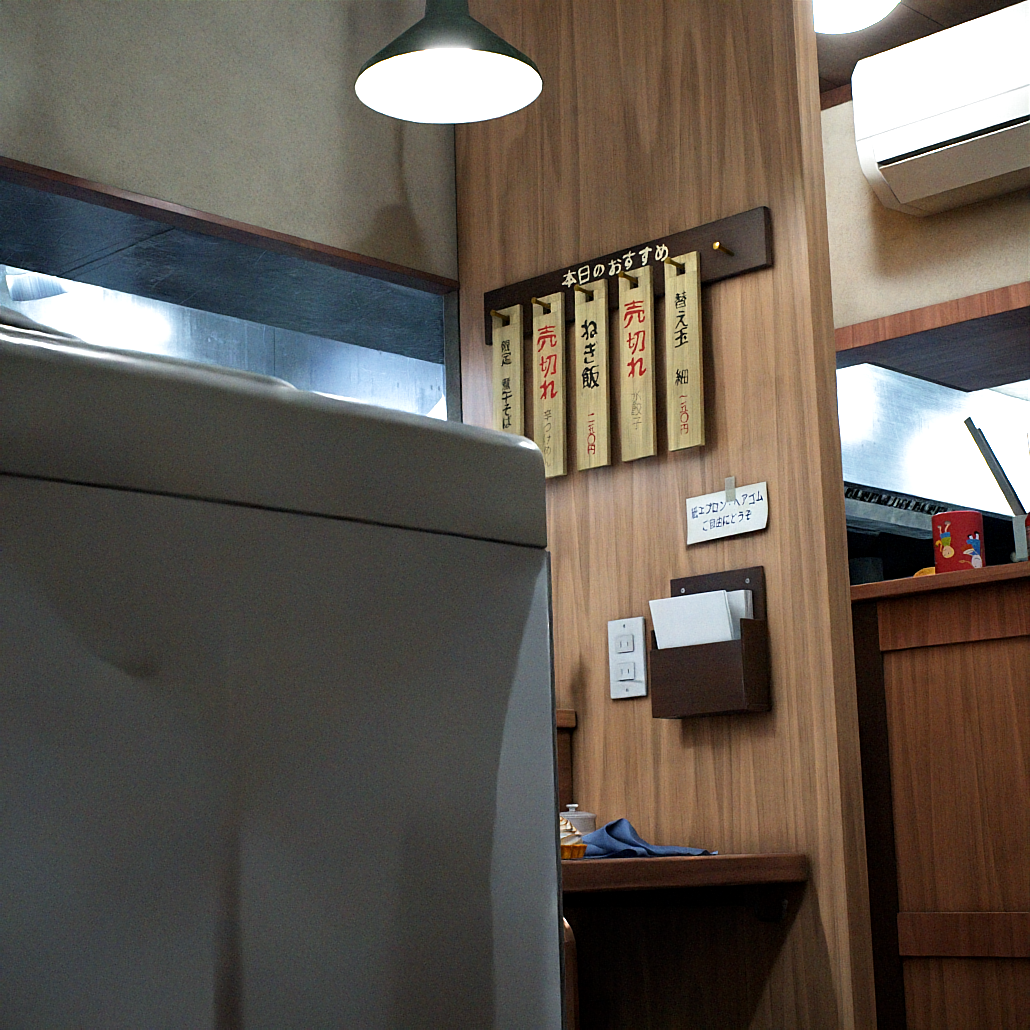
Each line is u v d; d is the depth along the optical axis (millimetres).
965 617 3611
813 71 2847
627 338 2960
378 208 3167
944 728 3628
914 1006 3610
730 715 2784
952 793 3602
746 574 2780
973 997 3527
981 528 3671
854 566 7686
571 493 3048
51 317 4284
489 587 489
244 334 4934
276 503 440
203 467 427
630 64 3057
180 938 404
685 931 2799
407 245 3205
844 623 2698
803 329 2757
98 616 402
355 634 452
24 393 397
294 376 5038
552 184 3150
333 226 3087
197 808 412
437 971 456
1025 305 3543
